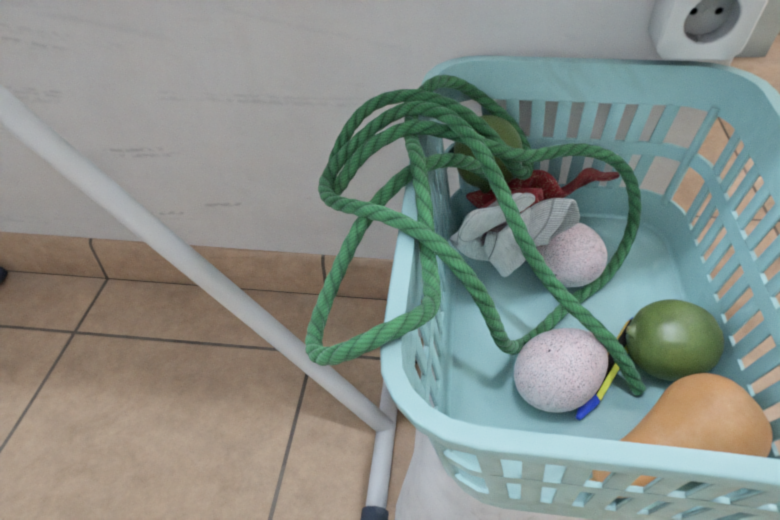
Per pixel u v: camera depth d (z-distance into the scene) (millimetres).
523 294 545
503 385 477
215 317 827
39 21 613
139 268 859
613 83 544
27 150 738
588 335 446
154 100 662
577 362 423
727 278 486
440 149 536
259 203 751
